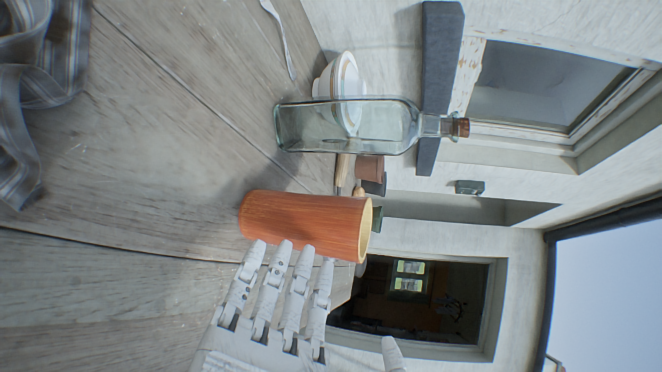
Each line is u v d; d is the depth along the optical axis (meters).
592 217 1.028
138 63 0.118
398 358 0.126
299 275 0.175
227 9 0.186
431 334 3.975
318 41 0.413
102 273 0.106
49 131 0.072
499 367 1.395
